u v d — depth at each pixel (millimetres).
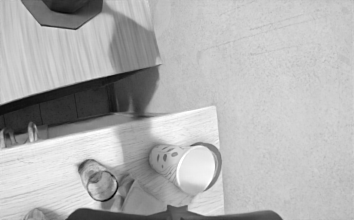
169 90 680
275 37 358
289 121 367
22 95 353
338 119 289
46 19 367
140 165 361
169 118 400
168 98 693
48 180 261
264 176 433
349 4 233
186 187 318
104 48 466
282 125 381
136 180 345
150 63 548
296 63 335
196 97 578
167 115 400
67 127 668
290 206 384
